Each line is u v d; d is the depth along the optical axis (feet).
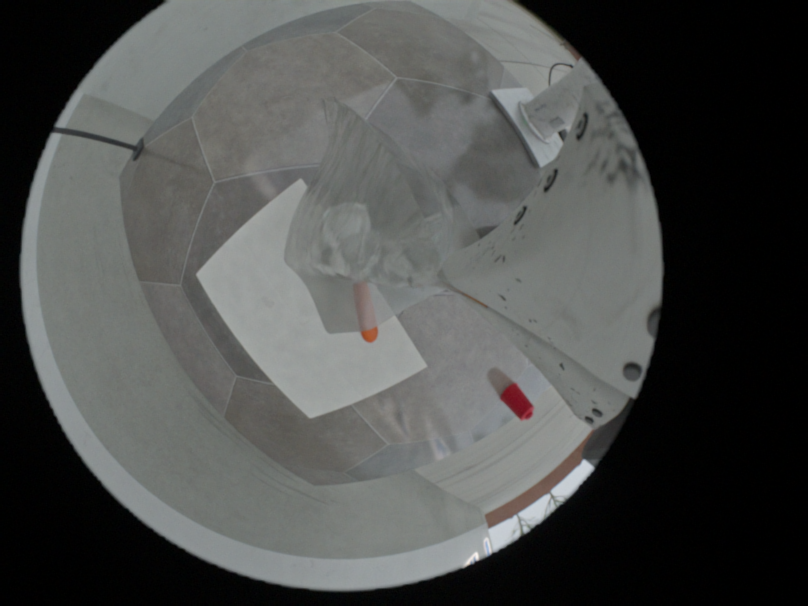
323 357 1.130
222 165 1.009
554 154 0.709
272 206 1.023
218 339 1.191
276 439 1.327
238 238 1.066
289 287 1.081
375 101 0.880
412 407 1.146
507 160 0.848
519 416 0.788
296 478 1.733
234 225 1.058
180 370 1.593
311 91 0.894
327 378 1.152
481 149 0.862
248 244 1.066
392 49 0.774
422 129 0.886
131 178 1.087
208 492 0.707
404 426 1.183
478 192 0.911
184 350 1.259
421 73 0.802
